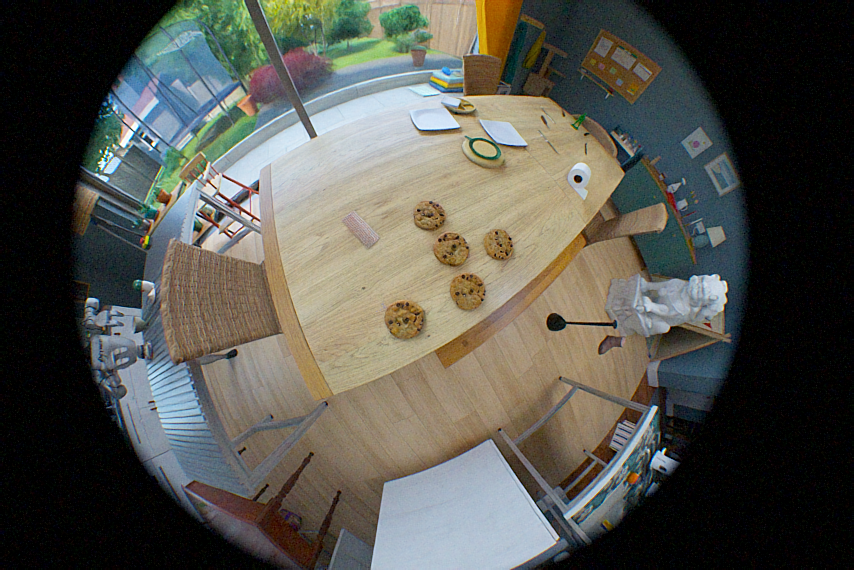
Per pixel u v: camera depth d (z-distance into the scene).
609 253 1.219
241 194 1.352
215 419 0.222
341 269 0.433
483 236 0.462
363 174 0.531
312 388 0.332
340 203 0.496
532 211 0.493
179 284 0.275
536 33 0.743
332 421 0.829
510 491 0.285
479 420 0.837
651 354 0.760
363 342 0.378
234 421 0.691
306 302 0.405
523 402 0.857
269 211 0.495
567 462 0.543
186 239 0.427
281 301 0.403
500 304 0.404
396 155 0.558
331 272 0.431
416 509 0.339
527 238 0.462
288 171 0.552
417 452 0.758
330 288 0.418
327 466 0.668
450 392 0.921
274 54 0.511
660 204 0.368
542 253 0.447
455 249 0.442
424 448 0.771
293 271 0.430
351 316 0.397
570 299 1.091
